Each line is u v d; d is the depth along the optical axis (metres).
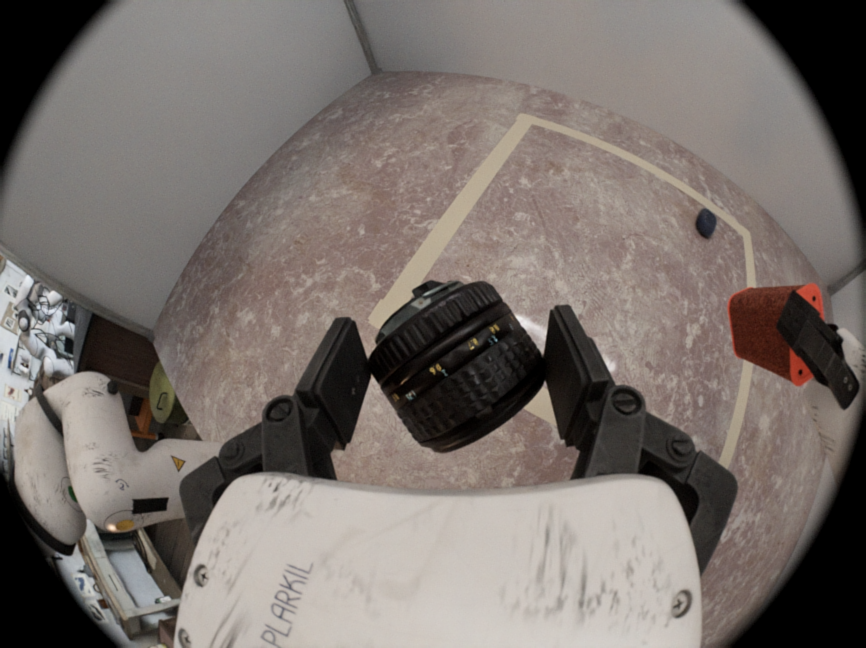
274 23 0.363
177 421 0.920
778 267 0.257
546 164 0.445
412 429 0.102
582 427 0.068
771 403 0.198
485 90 0.573
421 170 0.489
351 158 0.548
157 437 1.268
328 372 0.083
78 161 0.165
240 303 0.471
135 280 0.440
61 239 0.196
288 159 0.614
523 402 0.091
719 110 0.239
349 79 0.694
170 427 1.355
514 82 0.576
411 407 0.097
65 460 0.073
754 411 0.213
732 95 0.176
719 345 0.274
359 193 0.499
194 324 0.488
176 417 0.899
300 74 0.550
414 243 0.433
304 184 0.551
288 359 0.408
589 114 0.486
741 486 0.176
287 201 0.543
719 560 0.132
